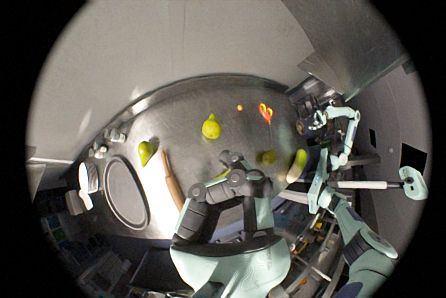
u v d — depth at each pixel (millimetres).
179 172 260
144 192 198
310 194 353
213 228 78
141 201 180
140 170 207
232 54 188
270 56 198
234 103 353
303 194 617
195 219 61
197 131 295
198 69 222
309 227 530
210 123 253
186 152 276
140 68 76
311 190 367
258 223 54
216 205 95
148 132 236
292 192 772
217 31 78
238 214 295
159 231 174
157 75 148
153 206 200
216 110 325
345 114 180
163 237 170
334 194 197
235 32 88
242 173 87
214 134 262
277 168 375
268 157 309
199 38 89
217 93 338
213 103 326
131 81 86
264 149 364
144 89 159
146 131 233
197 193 80
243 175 85
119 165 157
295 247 392
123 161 160
